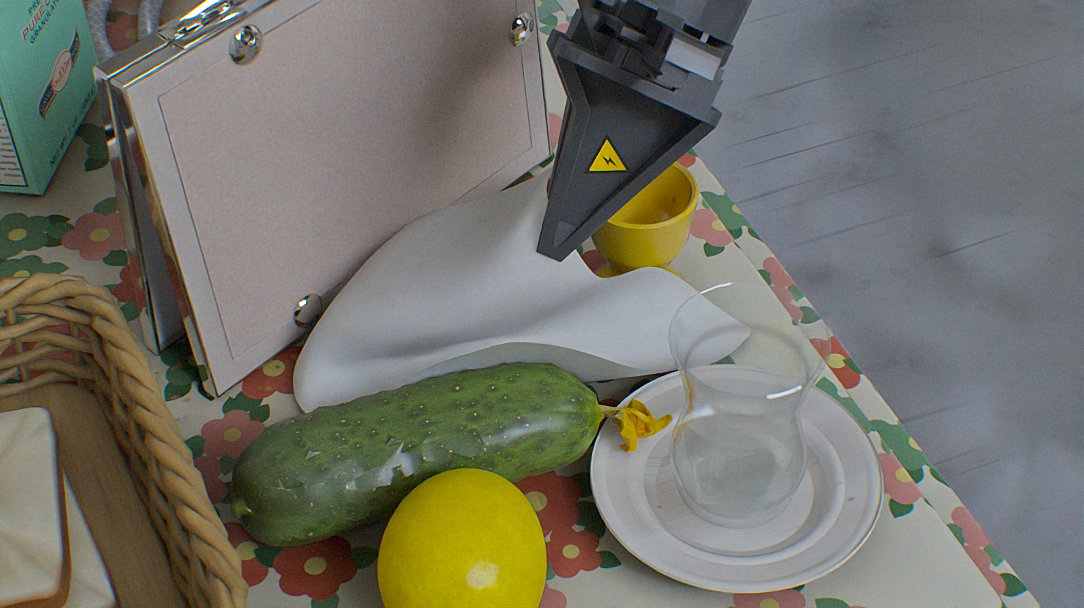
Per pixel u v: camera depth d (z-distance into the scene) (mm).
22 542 599
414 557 568
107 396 663
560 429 629
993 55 948
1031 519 715
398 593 570
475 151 755
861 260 830
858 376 725
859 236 842
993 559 656
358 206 710
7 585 586
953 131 900
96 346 663
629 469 647
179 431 618
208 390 692
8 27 731
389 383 693
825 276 822
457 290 647
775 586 604
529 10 744
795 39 961
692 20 582
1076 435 747
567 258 627
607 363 651
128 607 607
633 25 603
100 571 605
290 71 649
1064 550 703
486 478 594
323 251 705
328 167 687
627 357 705
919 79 933
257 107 644
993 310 804
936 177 874
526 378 635
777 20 975
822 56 950
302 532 615
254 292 683
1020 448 743
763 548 628
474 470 602
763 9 983
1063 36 960
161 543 628
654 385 674
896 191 866
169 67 603
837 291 815
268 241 678
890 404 762
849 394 718
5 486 617
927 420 755
